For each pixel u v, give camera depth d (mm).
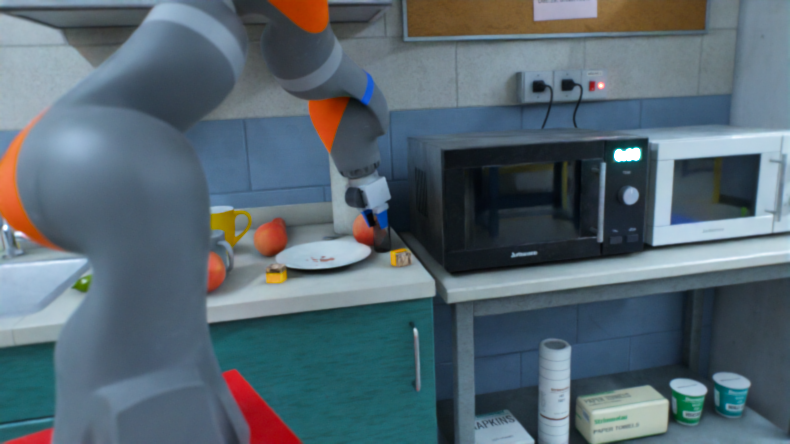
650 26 1692
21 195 574
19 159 579
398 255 1165
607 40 1688
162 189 577
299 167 1578
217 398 697
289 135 1554
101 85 652
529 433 1592
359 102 1134
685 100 1785
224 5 744
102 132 567
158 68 674
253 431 766
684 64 1758
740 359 1870
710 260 1290
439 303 1756
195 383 606
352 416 1123
